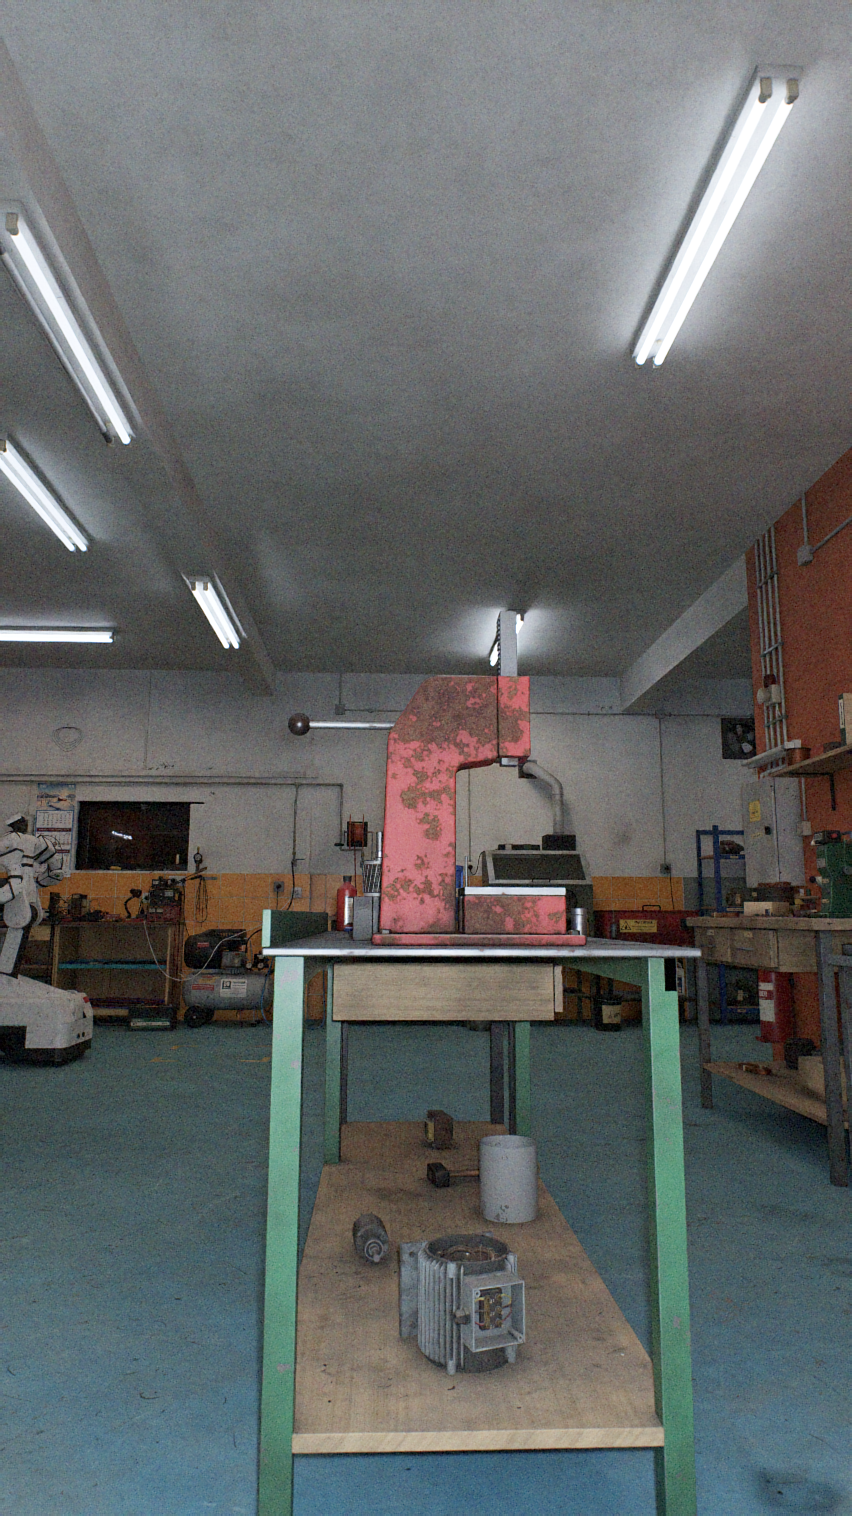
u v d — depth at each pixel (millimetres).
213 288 3268
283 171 2750
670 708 8537
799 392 3897
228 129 2603
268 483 4748
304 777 8271
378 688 8451
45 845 5980
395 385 3863
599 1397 1275
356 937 1618
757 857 4998
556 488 4788
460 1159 2524
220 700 8370
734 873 8311
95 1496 1410
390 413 4080
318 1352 1403
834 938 3566
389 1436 1184
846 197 2836
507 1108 4292
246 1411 1657
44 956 7874
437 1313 1364
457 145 2654
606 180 2778
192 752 8281
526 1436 1191
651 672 7548
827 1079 3130
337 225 2966
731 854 7853
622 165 2722
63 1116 4069
